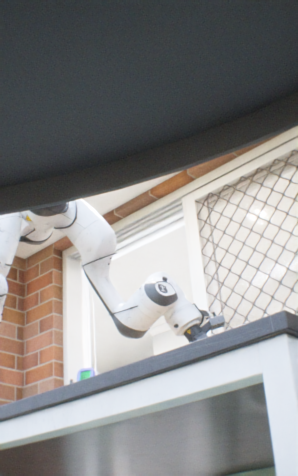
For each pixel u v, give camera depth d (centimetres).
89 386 87.3
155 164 26.3
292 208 242.4
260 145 263.1
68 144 26.0
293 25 20.8
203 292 259.9
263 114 24.6
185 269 449.9
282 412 65.8
